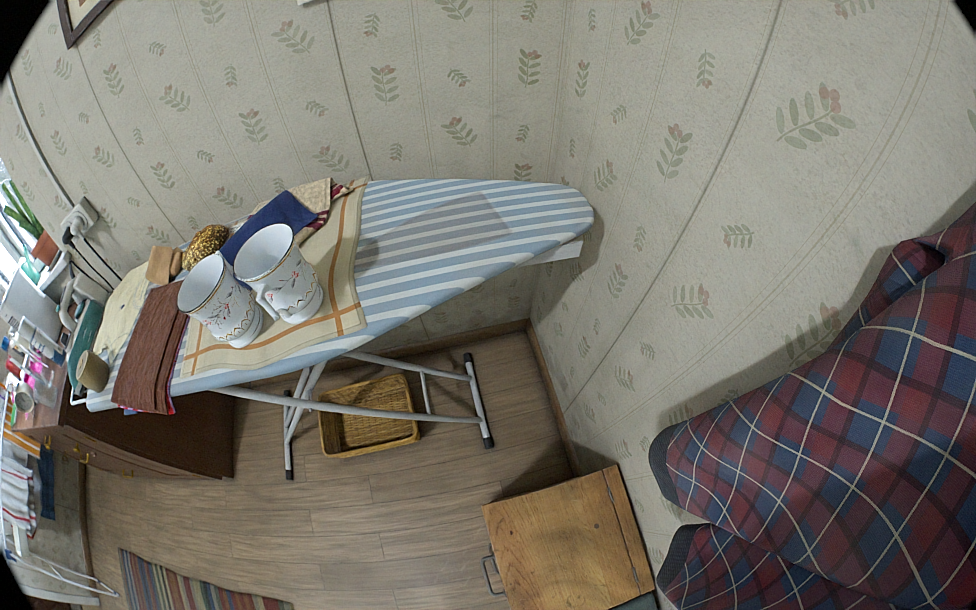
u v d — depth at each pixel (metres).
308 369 0.729
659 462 0.324
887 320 0.089
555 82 0.515
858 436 0.098
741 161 0.228
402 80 0.447
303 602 0.716
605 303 0.610
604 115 0.433
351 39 0.351
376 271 0.394
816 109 0.127
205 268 0.282
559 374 1.033
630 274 0.497
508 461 1.061
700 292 0.342
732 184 0.250
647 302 0.465
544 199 0.471
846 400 0.109
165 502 0.788
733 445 0.212
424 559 0.868
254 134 0.418
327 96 0.423
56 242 0.231
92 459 0.463
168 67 0.214
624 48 0.319
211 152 0.398
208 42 0.230
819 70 0.106
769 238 0.224
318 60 0.360
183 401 0.779
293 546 0.834
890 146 0.077
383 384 1.114
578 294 0.738
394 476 1.019
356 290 0.379
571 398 0.953
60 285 0.308
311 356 0.332
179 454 0.675
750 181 0.226
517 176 0.702
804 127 0.146
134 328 0.318
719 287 0.308
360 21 0.329
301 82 0.380
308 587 0.755
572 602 0.487
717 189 0.272
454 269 0.396
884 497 0.068
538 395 1.190
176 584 0.569
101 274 0.413
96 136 0.187
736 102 0.204
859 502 0.086
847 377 0.111
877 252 0.116
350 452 0.937
